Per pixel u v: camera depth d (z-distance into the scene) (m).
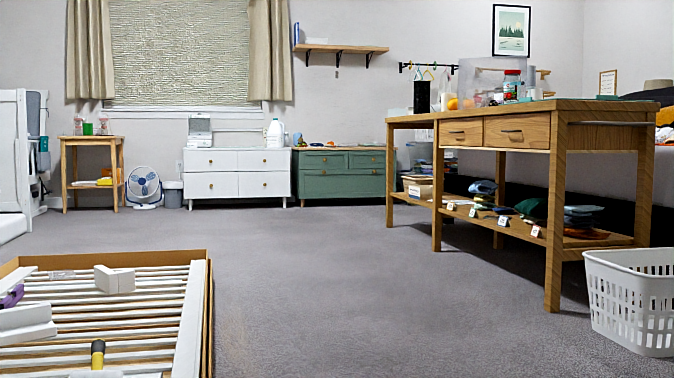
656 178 2.085
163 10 4.861
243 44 5.043
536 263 2.688
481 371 1.445
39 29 4.615
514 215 2.641
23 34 4.592
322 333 1.731
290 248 3.054
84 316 1.596
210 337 1.443
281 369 1.460
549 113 1.921
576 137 1.929
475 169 3.561
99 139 4.397
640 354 1.544
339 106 5.243
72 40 4.635
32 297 1.791
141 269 2.182
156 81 4.909
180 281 1.995
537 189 2.775
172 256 2.333
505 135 2.218
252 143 5.097
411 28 5.326
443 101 2.840
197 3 4.918
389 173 3.719
